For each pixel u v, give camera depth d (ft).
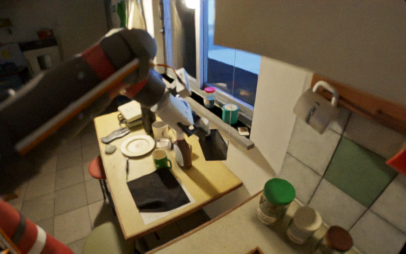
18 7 8.957
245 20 0.720
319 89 1.234
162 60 5.131
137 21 4.832
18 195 5.156
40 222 4.487
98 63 0.752
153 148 3.746
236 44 0.811
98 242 2.862
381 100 1.044
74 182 5.921
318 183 1.732
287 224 1.802
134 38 0.863
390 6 0.326
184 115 1.605
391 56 0.351
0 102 0.567
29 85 0.618
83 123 0.764
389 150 1.102
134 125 4.378
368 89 0.414
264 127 2.276
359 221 1.391
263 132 2.314
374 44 0.374
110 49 0.784
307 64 0.555
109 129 4.340
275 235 1.708
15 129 0.544
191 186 2.929
